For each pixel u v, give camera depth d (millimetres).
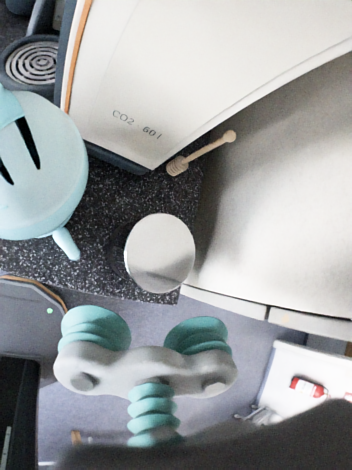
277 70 64
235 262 245
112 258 176
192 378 54
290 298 165
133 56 74
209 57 68
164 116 116
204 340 70
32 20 104
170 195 247
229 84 81
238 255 245
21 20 130
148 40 64
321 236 157
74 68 83
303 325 144
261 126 272
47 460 576
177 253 166
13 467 129
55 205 81
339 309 120
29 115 53
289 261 180
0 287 550
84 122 135
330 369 1313
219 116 107
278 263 191
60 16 123
